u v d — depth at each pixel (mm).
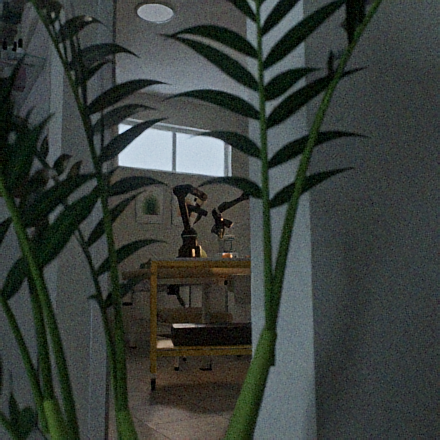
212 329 2926
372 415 578
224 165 6134
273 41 651
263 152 466
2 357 1761
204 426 2073
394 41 671
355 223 600
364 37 645
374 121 635
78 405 1654
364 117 628
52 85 1920
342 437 554
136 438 502
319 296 562
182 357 4039
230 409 2352
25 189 433
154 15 4008
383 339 599
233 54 4713
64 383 412
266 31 461
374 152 629
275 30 649
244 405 447
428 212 662
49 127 1924
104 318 528
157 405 2439
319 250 570
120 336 517
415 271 638
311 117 588
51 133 1884
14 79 439
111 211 590
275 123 473
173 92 5636
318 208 576
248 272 3518
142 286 5393
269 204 468
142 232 5465
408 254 636
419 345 626
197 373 3309
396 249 627
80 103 560
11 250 1816
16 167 393
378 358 592
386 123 645
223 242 5650
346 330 575
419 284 639
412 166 658
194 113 5942
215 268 3397
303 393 561
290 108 478
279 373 600
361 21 497
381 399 587
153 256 5492
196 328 2916
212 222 5883
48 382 470
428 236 657
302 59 597
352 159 610
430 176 673
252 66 692
